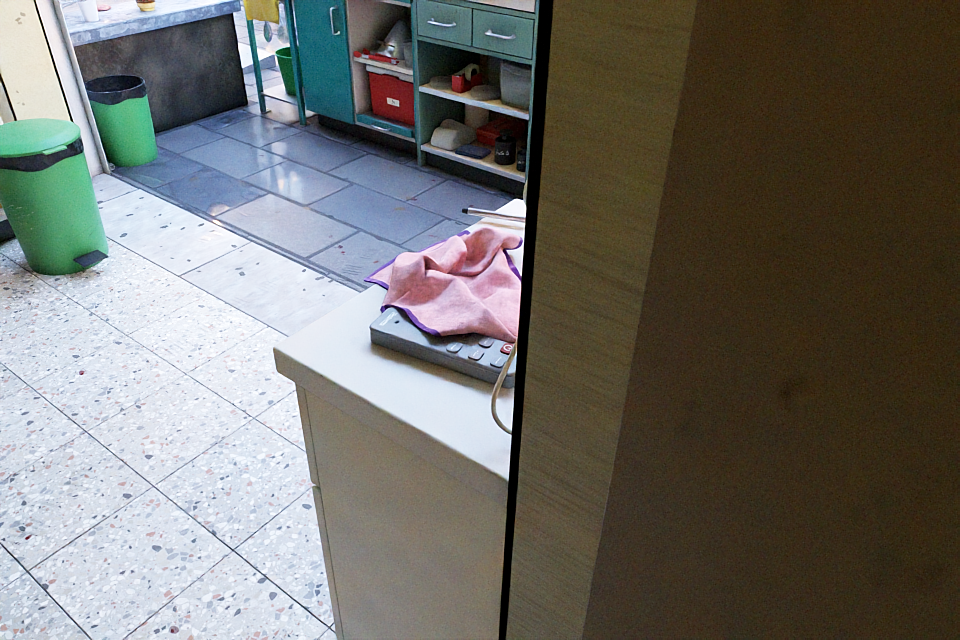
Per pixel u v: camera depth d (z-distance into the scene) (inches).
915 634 14.75
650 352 15.59
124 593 58.68
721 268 13.64
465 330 28.22
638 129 13.43
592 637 21.95
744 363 14.28
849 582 15.16
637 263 14.80
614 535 19.12
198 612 57.38
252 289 95.97
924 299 11.68
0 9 102.88
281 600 58.35
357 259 102.74
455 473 25.10
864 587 14.99
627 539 18.88
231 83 150.31
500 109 113.40
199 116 147.19
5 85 106.86
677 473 16.73
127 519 64.76
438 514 27.40
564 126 14.37
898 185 11.15
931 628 14.45
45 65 110.24
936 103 10.36
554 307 16.76
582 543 20.20
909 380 12.43
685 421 15.87
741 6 11.35
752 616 17.37
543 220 15.78
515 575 23.09
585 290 15.96
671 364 15.39
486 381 27.47
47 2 108.99
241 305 92.84
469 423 25.62
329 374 27.73
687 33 12.09
